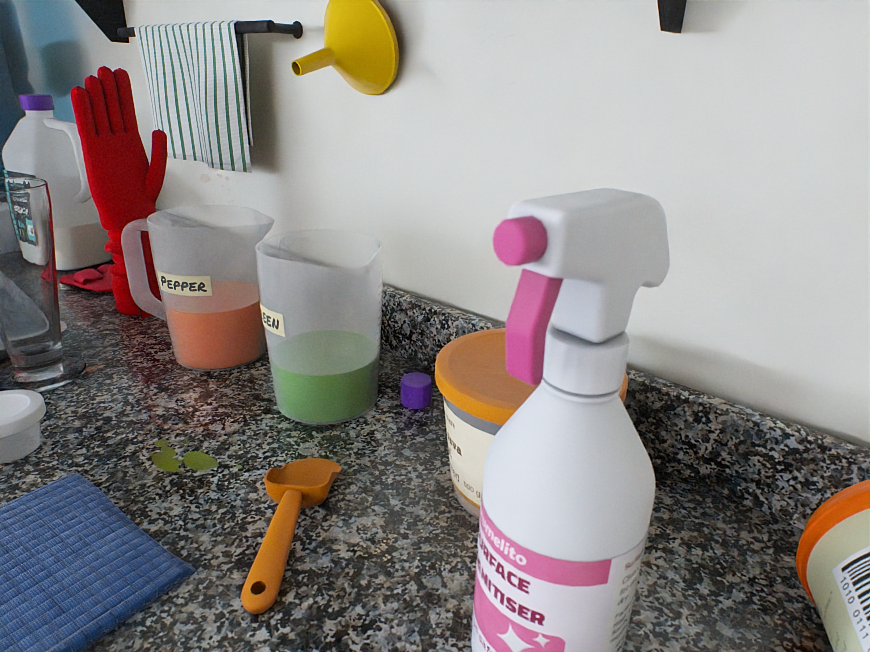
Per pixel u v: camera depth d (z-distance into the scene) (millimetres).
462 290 596
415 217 611
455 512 421
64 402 541
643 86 426
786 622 343
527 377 216
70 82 1086
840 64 350
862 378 387
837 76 352
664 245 236
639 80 427
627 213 211
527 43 476
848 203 366
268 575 345
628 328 488
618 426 242
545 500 237
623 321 234
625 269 222
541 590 251
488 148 528
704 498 443
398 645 321
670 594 359
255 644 319
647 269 233
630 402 474
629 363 496
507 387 379
